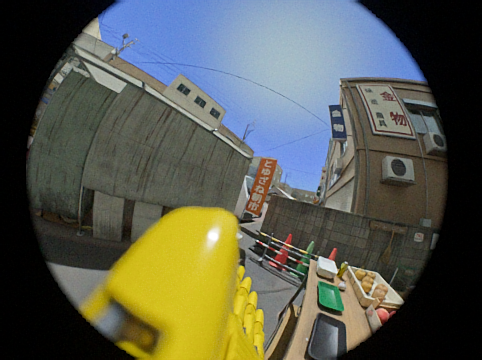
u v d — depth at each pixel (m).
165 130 1.051
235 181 2.119
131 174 0.838
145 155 0.928
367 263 0.698
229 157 1.912
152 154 0.989
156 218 1.167
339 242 1.243
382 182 1.215
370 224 0.920
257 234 2.628
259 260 1.552
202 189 1.581
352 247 1.034
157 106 0.912
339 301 0.170
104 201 0.657
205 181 1.607
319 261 0.531
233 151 1.960
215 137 1.617
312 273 0.466
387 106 1.064
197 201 1.529
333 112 2.917
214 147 1.630
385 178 1.084
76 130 0.336
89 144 0.492
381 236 0.710
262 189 2.402
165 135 1.068
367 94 1.550
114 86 0.661
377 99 1.299
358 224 1.114
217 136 1.664
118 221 0.774
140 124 0.821
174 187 1.243
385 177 1.115
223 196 1.916
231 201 2.103
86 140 0.455
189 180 1.408
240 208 3.543
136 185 0.882
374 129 1.464
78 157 0.405
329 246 1.338
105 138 0.567
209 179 1.659
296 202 2.111
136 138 0.825
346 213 1.338
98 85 0.377
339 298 0.187
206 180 1.620
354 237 1.082
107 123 0.547
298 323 0.135
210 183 1.676
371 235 0.862
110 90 0.512
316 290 0.301
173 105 1.084
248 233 2.794
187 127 1.252
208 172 1.627
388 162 1.038
